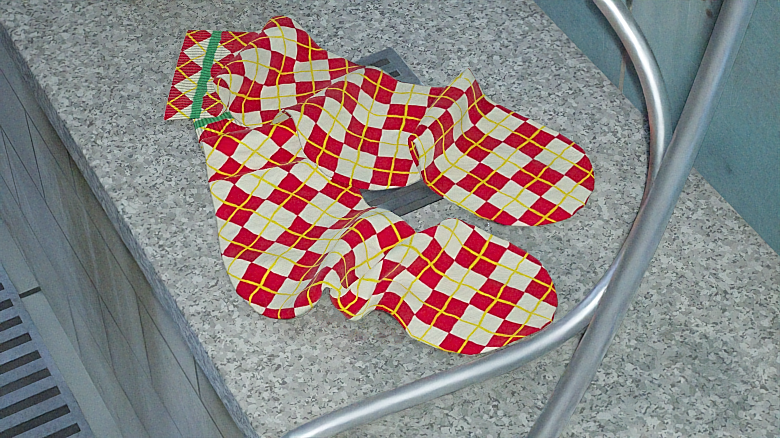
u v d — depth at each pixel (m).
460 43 1.089
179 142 1.031
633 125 1.037
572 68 1.072
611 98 1.053
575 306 0.918
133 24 1.106
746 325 0.930
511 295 0.941
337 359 0.917
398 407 0.884
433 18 1.106
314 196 0.990
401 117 1.036
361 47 1.088
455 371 0.894
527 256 0.960
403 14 1.109
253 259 0.957
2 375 1.439
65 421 1.406
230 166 1.005
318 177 1.000
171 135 1.036
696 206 0.990
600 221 0.983
